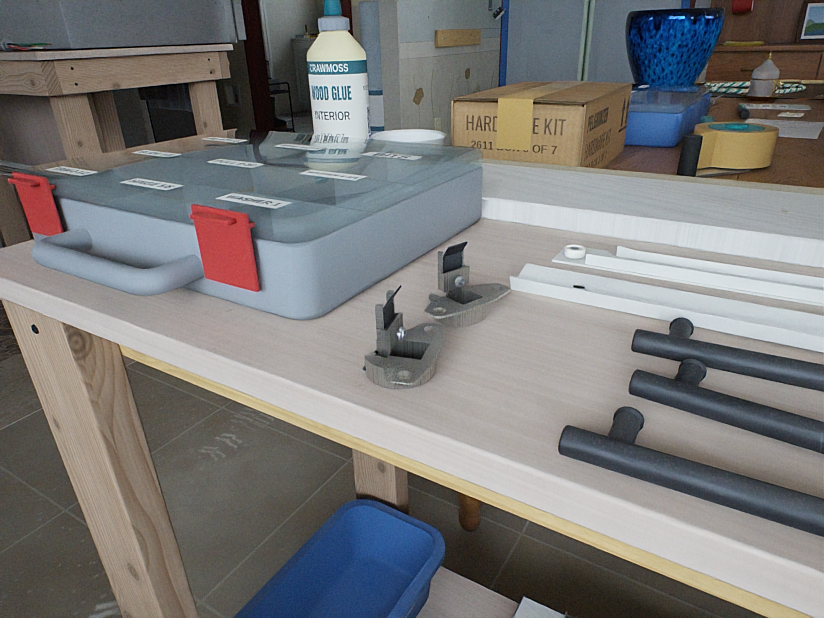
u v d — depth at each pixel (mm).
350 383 274
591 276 358
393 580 942
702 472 197
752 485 191
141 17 1728
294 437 1512
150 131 4558
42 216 422
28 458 1463
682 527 192
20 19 1657
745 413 230
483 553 1161
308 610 890
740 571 186
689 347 276
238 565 1151
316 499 1308
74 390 456
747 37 3257
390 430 250
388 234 374
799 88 1670
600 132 792
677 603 1049
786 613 243
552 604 1054
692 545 192
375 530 962
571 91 811
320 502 1299
